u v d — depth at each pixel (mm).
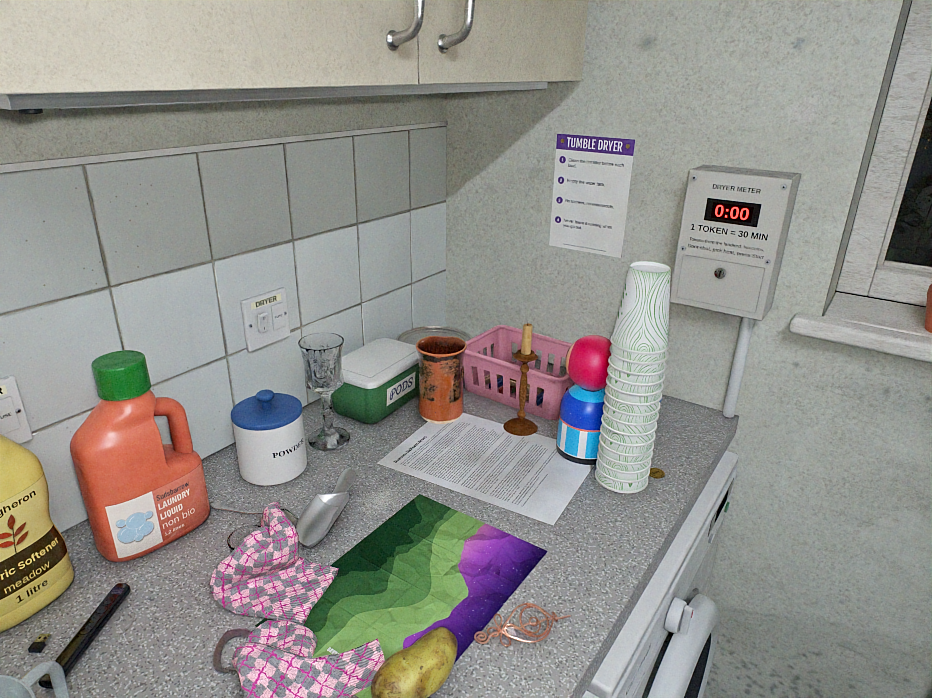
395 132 1200
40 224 743
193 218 901
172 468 810
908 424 1026
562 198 1230
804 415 1112
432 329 1364
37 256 748
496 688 654
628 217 1171
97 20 461
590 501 937
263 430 918
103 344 839
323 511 899
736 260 1018
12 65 426
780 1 937
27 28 427
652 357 868
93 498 763
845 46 912
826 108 949
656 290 837
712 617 1060
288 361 1117
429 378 1096
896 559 1105
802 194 1003
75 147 757
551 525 886
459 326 1480
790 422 1129
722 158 1050
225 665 673
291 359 1121
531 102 1203
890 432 1045
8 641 696
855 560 1145
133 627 716
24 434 774
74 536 850
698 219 1030
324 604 749
